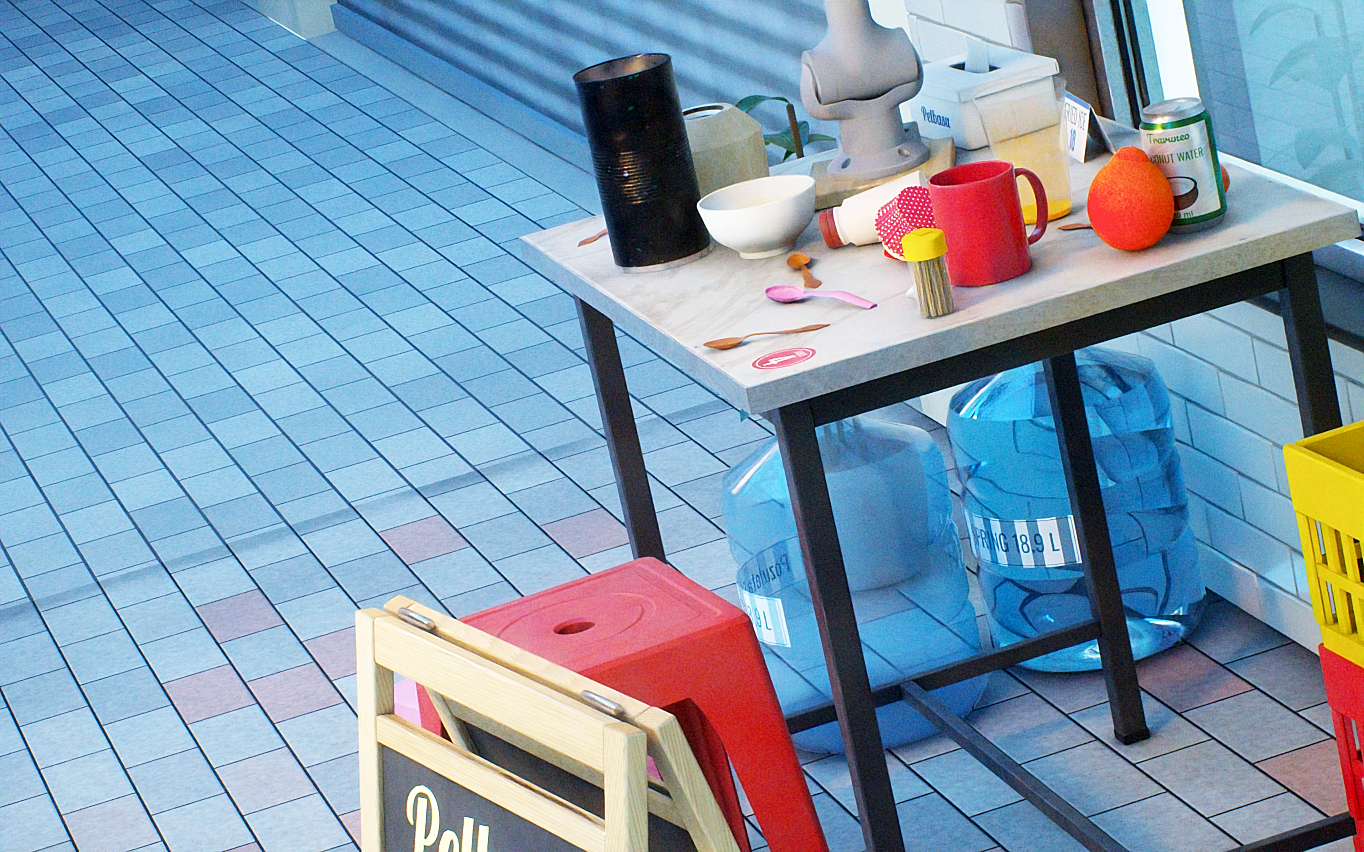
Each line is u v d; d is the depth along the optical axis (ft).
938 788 15.023
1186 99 12.334
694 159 13.563
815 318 12.281
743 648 12.785
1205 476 16.080
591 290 13.299
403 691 15.215
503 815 9.413
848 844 14.694
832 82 13.565
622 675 12.652
